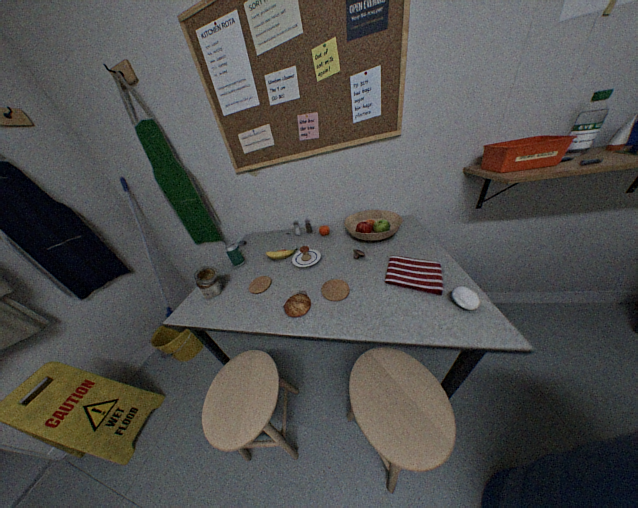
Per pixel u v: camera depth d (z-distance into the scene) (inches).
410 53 23.73
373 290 21.36
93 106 36.63
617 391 26.40
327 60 25.55
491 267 39.32
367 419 19.25
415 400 19.70
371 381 22.21
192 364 48.44
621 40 18.96
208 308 25.14
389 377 22.16
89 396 31.77
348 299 21.04
